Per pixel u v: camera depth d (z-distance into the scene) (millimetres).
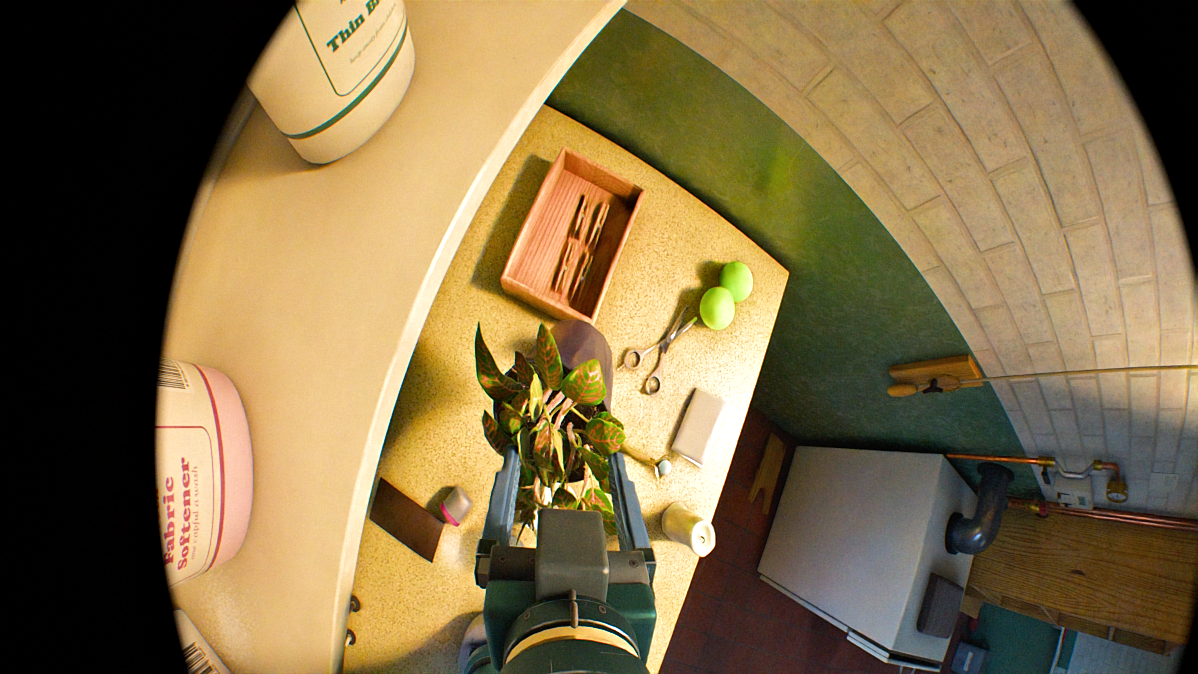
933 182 383
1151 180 117
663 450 643
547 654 118
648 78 449
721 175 588
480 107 140
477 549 171
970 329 571
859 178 455
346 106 86
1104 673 1338
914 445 1172
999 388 647
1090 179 198
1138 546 526
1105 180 180
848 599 1191
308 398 115
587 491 330
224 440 75
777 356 1139
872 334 783
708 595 1676
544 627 132
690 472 662
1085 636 1640
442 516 510
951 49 219
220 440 72
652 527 638
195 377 58
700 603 1663
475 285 519
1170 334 199
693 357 659
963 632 2678
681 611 1630
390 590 472
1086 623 862
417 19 116
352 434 126
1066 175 224
